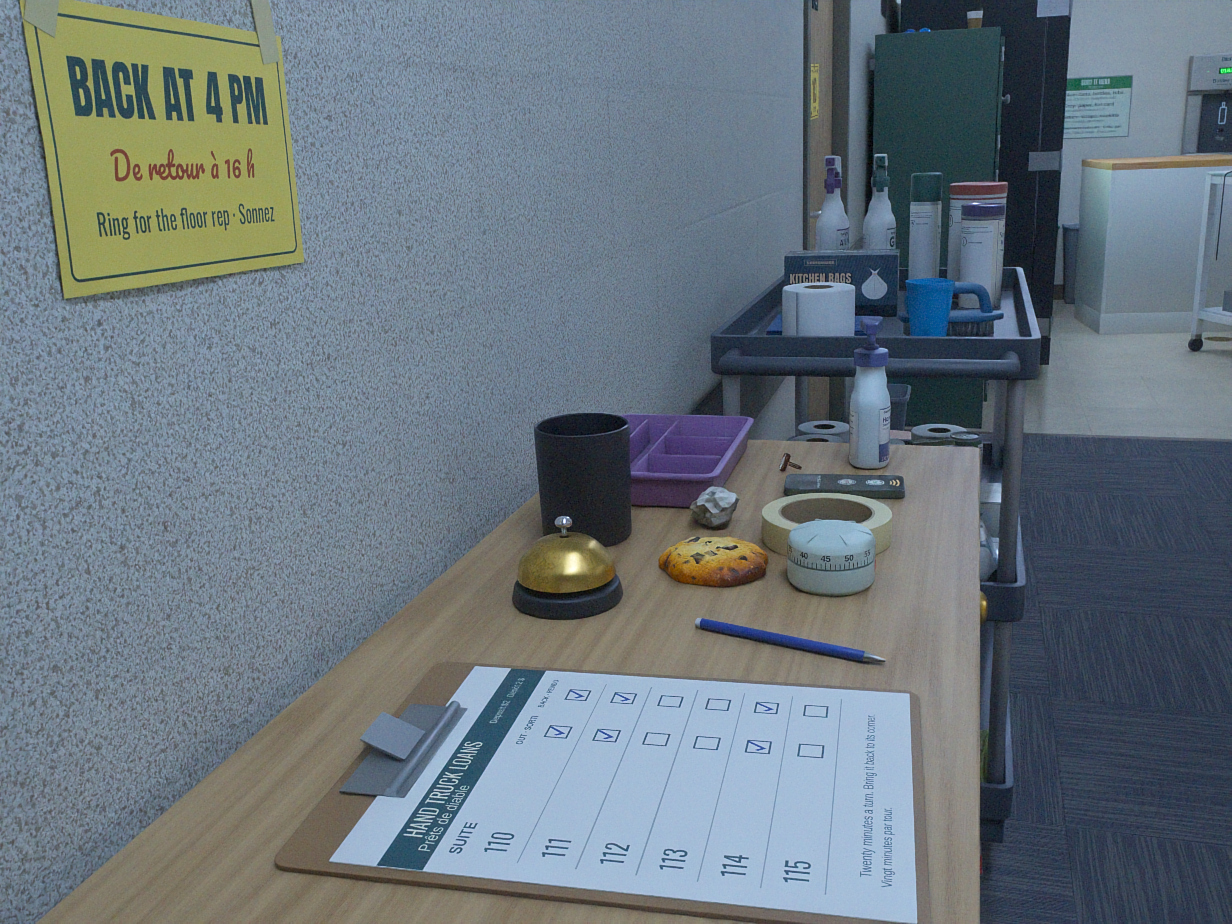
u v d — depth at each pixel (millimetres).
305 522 784
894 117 4452
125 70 600
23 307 544
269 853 585
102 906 549
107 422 600
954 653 768
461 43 987
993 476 2336
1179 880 1908
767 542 972
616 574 892
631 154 1483
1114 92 7341
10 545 542
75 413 578
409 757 653
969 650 771
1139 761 2260
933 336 1758
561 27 1220
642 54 1514
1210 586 3061
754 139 2291
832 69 3755
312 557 794
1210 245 5806
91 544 592
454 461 1008
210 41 663
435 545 979
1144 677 2590
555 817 597
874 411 1156
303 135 762
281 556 758
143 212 616
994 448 2380
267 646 747
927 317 1748
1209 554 3278
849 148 3981
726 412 1746
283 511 758
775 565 934
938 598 856
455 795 621
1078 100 7412
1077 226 7397
